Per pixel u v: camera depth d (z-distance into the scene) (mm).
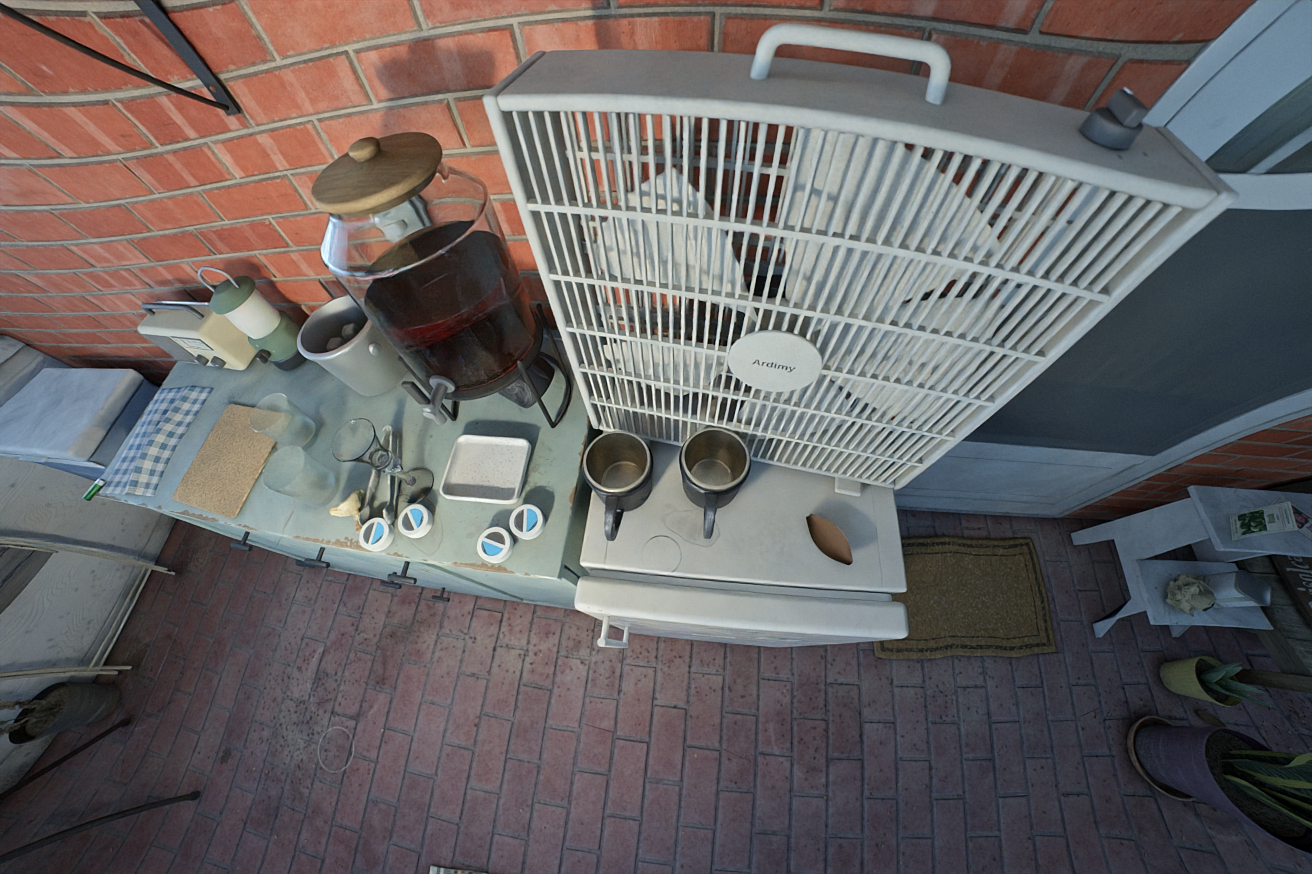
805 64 268
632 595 583
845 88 246
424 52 398
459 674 1272
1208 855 898
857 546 594
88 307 854
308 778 1114
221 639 1326
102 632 1277
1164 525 1005
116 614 1323
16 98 447
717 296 381
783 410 576
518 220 594
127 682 1246
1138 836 921
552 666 1275
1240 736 874
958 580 1318
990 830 970
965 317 330
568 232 430
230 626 1350
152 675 1259
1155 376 694
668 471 668
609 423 687
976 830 975
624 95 249
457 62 408
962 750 1083
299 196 570
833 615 555
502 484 645
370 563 898
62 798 1082
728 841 1025
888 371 450
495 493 638
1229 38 296
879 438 516
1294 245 438
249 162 515
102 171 523
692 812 1065
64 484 1174
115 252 679
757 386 480
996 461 1087
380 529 603
